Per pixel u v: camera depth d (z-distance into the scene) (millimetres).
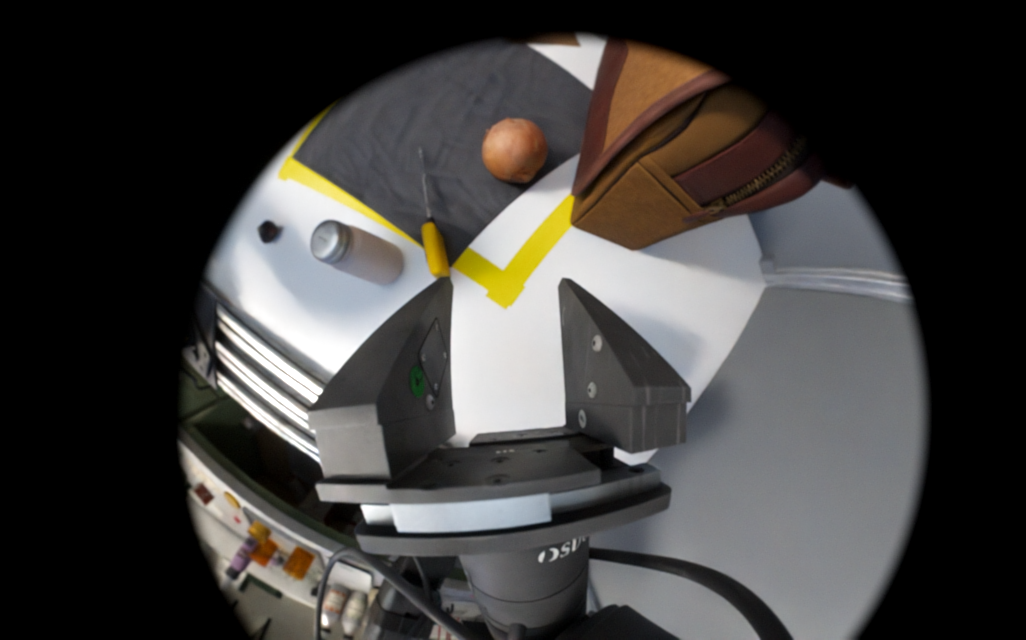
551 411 309
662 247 226
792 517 148
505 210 169
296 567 310
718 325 313
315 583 346
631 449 52
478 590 54
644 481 56
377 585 423
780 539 148
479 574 51
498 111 88
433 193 134
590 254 217
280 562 251
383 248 123
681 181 75
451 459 58
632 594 281
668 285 257
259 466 405
